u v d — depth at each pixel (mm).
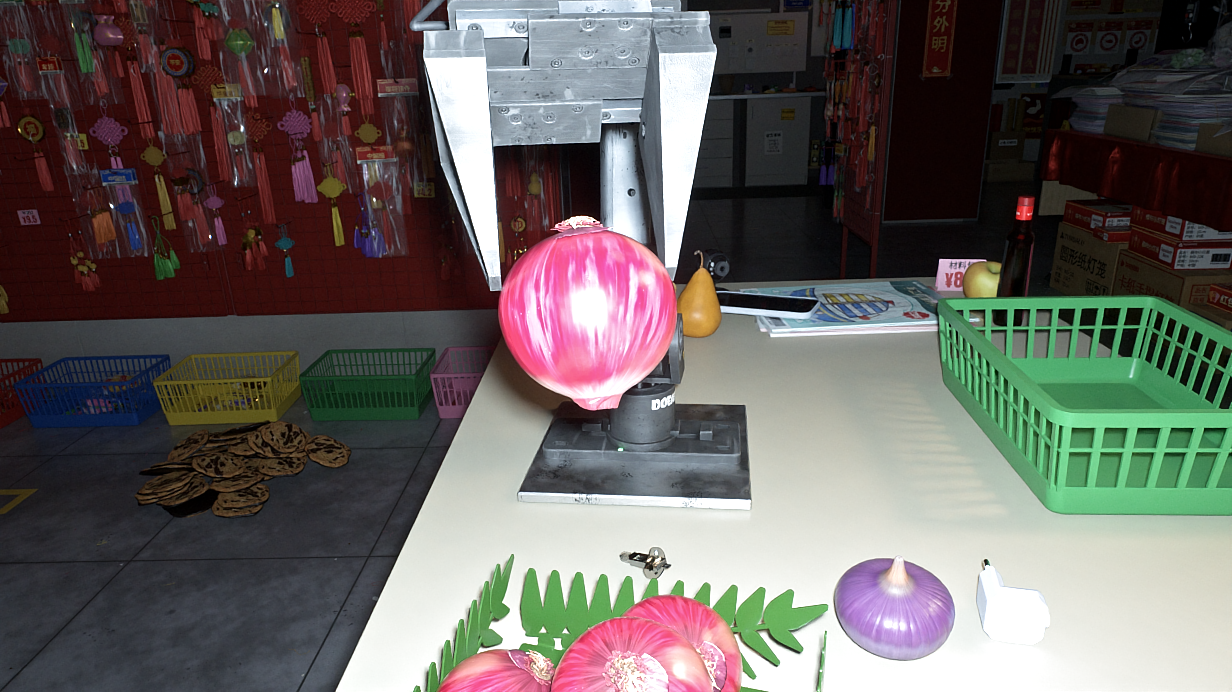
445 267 2674
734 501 697
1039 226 5339
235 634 1740
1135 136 3307
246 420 2781
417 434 2655
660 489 718
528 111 385
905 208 5560
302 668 1634
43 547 2092
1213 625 542
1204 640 529
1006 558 621
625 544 657
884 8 3381
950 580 598
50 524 2199
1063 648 526
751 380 978
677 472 746
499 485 756
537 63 361
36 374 2844
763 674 514
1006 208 5967
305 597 1854
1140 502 660
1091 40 7371
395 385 2989
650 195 380
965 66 5238
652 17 347
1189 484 709
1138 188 3213
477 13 348
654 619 449
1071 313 3602
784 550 641
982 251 4745
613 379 341
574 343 328
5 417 2827
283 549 2044
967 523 668
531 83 372
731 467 751
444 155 377
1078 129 3762
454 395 2951
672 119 344
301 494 2306
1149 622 547
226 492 2257
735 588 482
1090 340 1067
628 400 756
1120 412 625
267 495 2261
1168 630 539
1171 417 621
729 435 792
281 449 2398
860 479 743
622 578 614
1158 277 3177
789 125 7209
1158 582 587
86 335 3014
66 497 2338
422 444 2584
